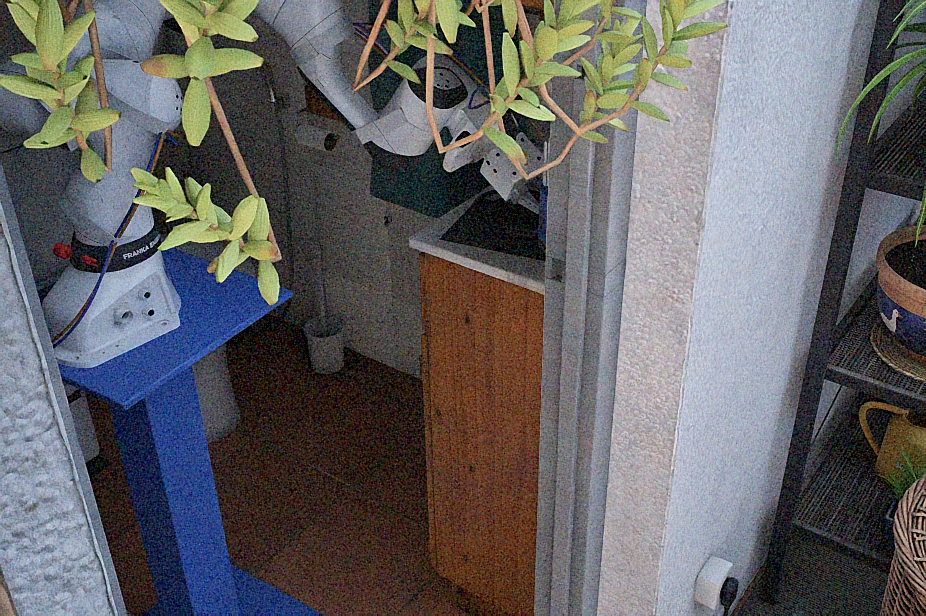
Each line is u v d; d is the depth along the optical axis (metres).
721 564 1.805
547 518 1.598
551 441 1.513
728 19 1.127
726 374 1.550
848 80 1.600
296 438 2.628
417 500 2.430
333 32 1.620
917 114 1.832
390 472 2.515
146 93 1.326
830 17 1.425
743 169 1.321
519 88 0.358
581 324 1.361
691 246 1.286
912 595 1.492
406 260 2.645
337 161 2.632
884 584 2.187
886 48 1.386
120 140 1.351
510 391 1.757
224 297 1.587
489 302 1.691
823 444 2.396
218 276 0.350
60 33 0.272
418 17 0.376
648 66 0.379
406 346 2.801
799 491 1.985
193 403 1.664
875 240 2.160
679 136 1.227
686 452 1.507
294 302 3.017
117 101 1.318
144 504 1.733
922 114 1.831
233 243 0.356
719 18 1.132
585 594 1.638
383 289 2.751
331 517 2.386
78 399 2.427
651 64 0.382
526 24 0.445
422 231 1.748
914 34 1.870
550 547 1.625
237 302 1.574
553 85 1.230
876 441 2.248
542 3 1.417
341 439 2.622
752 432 1.801
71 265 1.471
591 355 1.389
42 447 0.538
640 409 1.459
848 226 1.667
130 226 1.440
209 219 0.345
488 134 0.368
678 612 1.767
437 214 2.377
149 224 1.473
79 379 1.412
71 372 1.426
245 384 2.825
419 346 2.768
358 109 1.687
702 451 1.574
